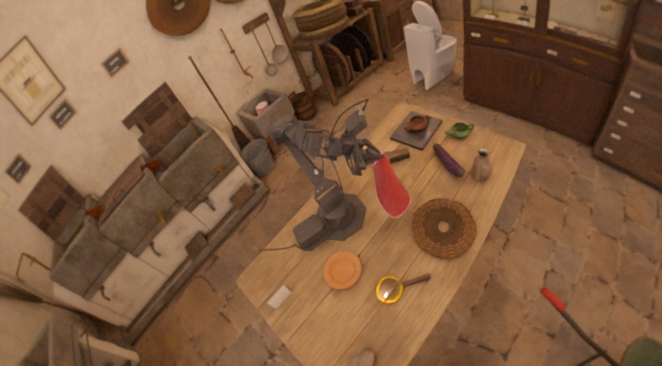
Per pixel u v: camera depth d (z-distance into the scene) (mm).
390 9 2798
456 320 1307
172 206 1861
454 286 749
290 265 969
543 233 1407
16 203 1170
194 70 2069
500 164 958
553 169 1637
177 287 1942
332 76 2946
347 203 966
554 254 1305
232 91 2440
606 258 1133
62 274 1251
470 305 1330
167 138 2023
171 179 1777
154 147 1961
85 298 1433
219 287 1892
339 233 984
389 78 2972
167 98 1899
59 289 1262
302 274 932
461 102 2370
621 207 1249
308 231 974
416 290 781
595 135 1485
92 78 1428
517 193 1638
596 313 994
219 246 2148
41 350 953
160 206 1775
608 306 978
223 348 1568
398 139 1191
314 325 803
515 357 1067
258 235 2100
